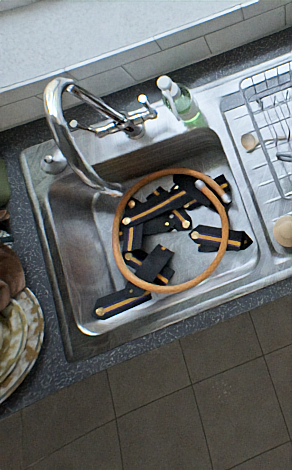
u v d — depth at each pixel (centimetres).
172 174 109.8
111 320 95.4
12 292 86.8
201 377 169.0
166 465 164.2
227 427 165.0
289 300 172.5
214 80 96.1
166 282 103.3
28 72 83.6
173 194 107.2
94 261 101.1
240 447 163.5
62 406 170.5
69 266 91.4
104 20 85.0
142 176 110.2
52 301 88.5
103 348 85.7
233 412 165.8
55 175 93.6
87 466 166.2
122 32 84.2
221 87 95.4
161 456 164.8
